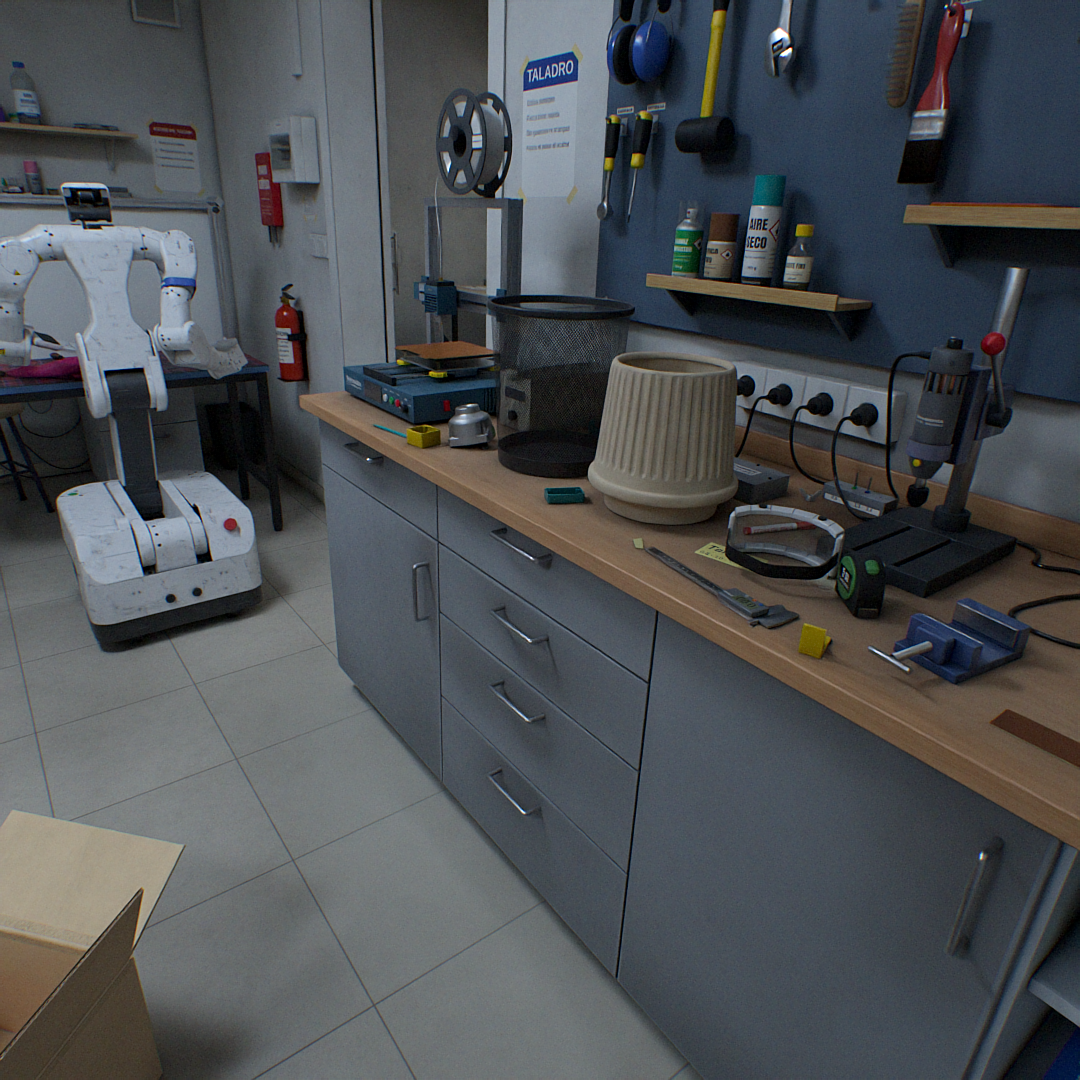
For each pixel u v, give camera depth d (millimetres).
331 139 2743
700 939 1101
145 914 1156
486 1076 1239
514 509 1191
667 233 1541
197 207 3076
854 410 1254
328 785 1847
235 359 2713
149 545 2305
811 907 913
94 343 2331
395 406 1659
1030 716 730
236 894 1547
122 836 1239
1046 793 631
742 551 1060
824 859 881
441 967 1414
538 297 1427
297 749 1965
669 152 1493
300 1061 1250
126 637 2340
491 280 2107
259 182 3285
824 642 838
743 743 946
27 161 3284
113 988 1081
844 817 845
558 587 1201
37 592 2691
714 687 967
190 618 2444
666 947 1173
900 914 813
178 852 1216
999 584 1000
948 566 990
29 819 1267
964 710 736
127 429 2480
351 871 1611
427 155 4425
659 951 1191
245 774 1872
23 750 1925
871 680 779
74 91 3361
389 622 1802
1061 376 1039
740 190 1383
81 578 2271
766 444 1473
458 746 1636
